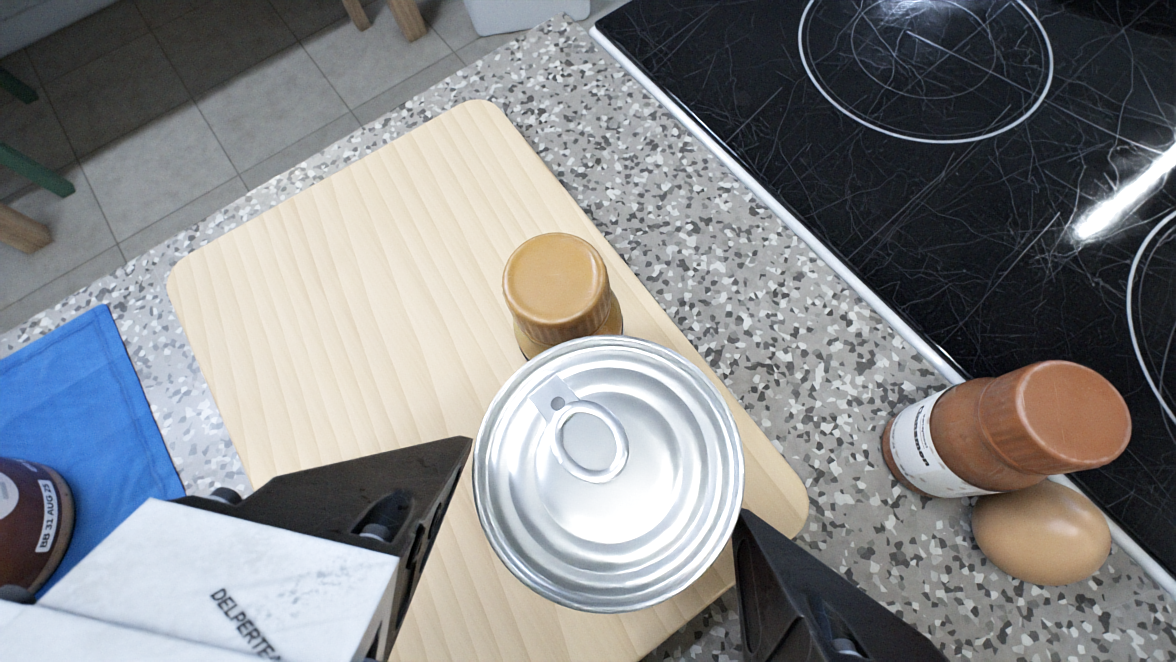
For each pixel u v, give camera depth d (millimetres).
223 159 1484
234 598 83
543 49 377
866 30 369
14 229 1336
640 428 159
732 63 364
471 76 371
